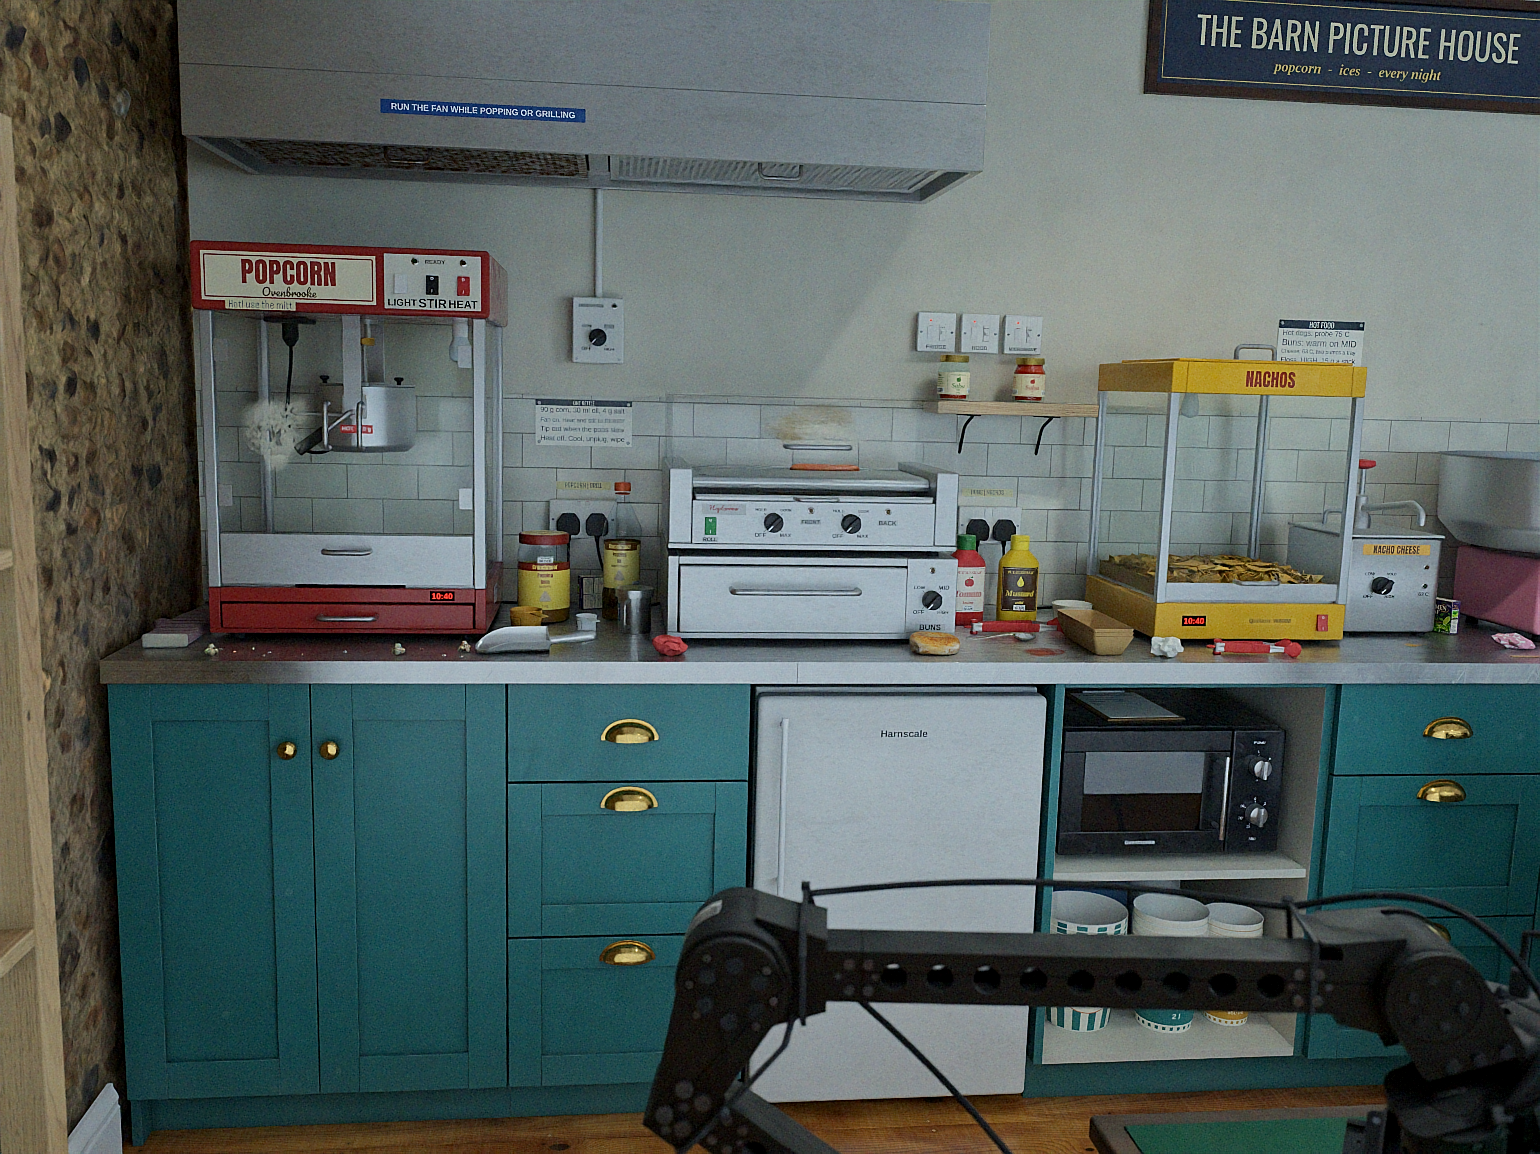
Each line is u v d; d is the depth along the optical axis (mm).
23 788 1151
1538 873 2647
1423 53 2994
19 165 2014
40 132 2084
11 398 1112
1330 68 2975
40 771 1175
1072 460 3044
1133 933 2736
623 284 2878
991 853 2519
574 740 2382
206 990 2382
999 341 2991
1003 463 3026
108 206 2343
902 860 2501
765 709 2427
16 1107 1192
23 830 1156
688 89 2393
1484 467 2765
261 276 2338
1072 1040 2669
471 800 2377
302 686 2313
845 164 2444
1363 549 2759
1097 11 2907
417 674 2308
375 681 2301
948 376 2880
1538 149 3068
